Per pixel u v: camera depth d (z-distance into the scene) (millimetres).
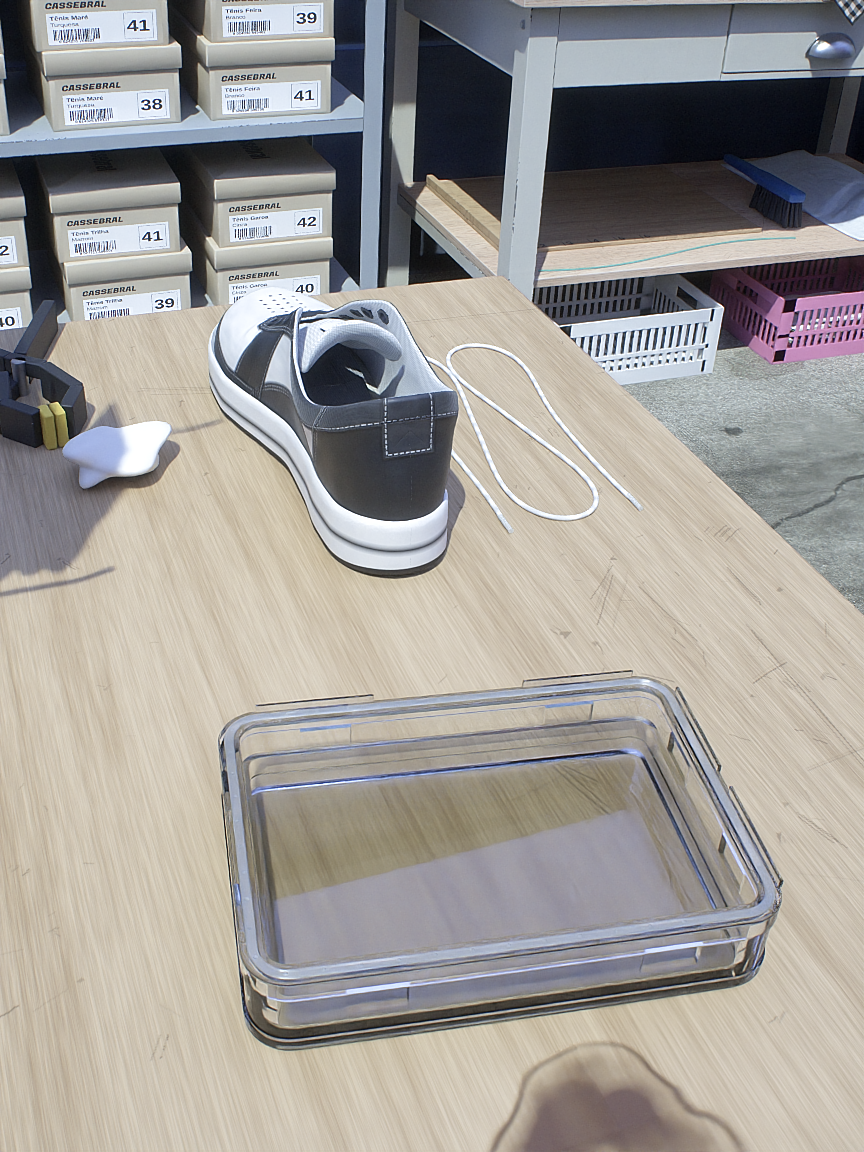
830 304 2586
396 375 761
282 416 773
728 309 2730
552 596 689
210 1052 453
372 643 649
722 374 2570
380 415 645
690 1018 474
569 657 647
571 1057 458
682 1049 462
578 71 2038
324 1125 432
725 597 696
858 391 2538
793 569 721
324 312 798
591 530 744
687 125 2954
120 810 547
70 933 493
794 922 513
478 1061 455
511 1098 443
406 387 747
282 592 681
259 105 2149
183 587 681
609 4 1963
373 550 683
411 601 680
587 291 2887
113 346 915
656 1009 476
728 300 2724
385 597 682
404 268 2792
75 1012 464
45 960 482
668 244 2455
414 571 695
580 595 691
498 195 2613
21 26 2206
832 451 2330
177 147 2435
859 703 627
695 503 774
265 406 787
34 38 1981
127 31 2014
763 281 2818
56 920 497
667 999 480
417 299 1006
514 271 2196
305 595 680
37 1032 456
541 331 968
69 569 690
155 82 2069
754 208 2655
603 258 2377
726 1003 480
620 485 782
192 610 665
